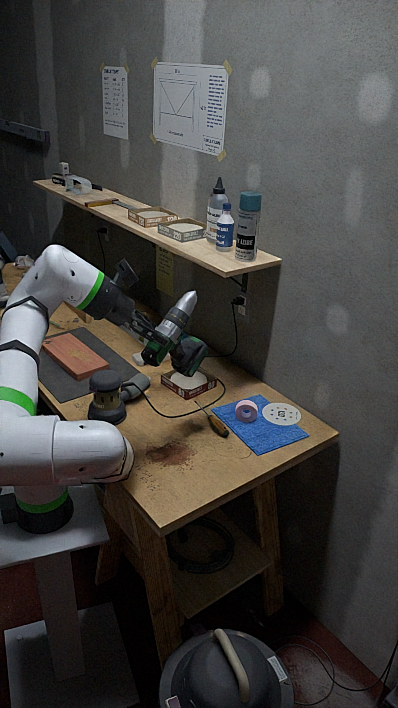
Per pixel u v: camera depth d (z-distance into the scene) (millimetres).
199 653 1344
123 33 2010
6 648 1801
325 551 1840
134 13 1921
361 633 1794
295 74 1416
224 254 1653
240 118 1629
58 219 2985
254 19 1477
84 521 1388
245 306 1841
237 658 1267
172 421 1632
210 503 1342
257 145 1602
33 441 879
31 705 1636
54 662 1652
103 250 2626
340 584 1819
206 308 2043
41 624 1892
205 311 2053
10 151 3342
